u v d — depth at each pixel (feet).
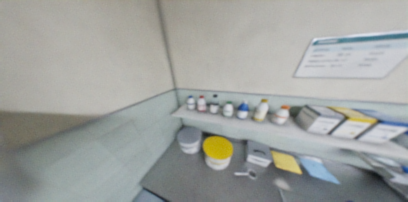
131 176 1.840
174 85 2.686
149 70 1.832
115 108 1.395
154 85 2.009
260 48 1.608
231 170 2.245
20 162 0.317
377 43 1.182
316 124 1.435
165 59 2.185
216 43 1.791
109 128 1.359
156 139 2.340
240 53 1.745
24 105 0.775
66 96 0.964
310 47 1.394
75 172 1.110
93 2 1.028
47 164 0.920
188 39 1.922
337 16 1.185
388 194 1.769
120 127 1.498
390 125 1.149
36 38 0.775
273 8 1.327
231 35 1.649
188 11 1.677
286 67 1.625
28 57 0.758
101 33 1.126
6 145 0.396
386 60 1.226
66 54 0.922
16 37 0.706
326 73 1.484
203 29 1.743
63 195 1.051
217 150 2.133
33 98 0.805
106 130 1.329
